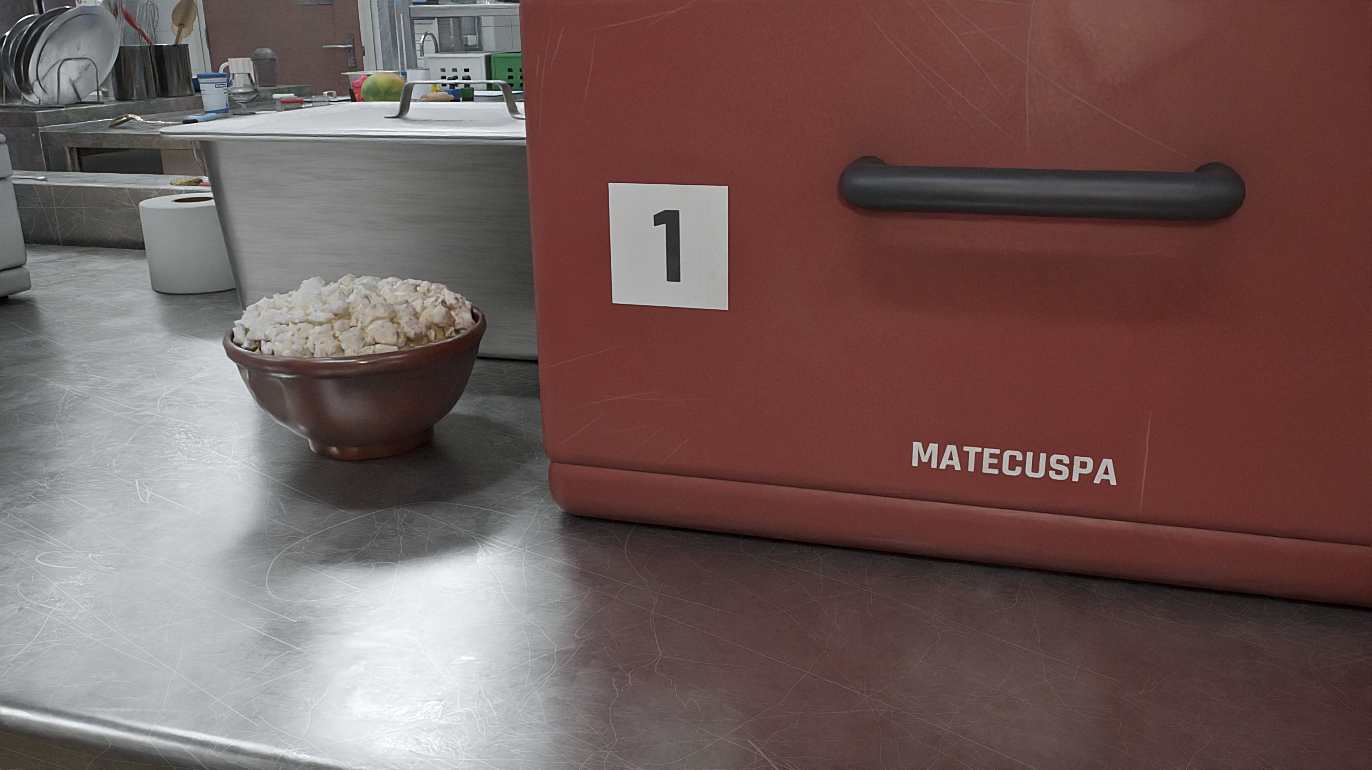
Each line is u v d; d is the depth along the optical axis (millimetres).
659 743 364
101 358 796
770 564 482
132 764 376
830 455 474
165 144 3009
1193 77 394
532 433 639
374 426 581
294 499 556
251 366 564
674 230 465
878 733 368
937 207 397
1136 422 434
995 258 432
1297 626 428
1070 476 448
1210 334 417
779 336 466
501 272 748
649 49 447
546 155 472
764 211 452
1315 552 430
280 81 6023
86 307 942
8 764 394
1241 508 432
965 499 464
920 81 421
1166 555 446
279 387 565
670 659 412
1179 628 427
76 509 548
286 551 501
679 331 478
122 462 606
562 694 392
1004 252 430
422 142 714
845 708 381
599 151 465
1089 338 430
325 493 562
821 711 380
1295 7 380
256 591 466
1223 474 430
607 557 491
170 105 3602
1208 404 425
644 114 455
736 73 440
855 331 456
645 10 443
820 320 459
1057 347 435
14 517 540
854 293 451
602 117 461
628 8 445
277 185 771
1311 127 388
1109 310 425
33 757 389
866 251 445
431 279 764
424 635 431
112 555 500
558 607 450
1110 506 446
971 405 451
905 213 437
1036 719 374
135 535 519
